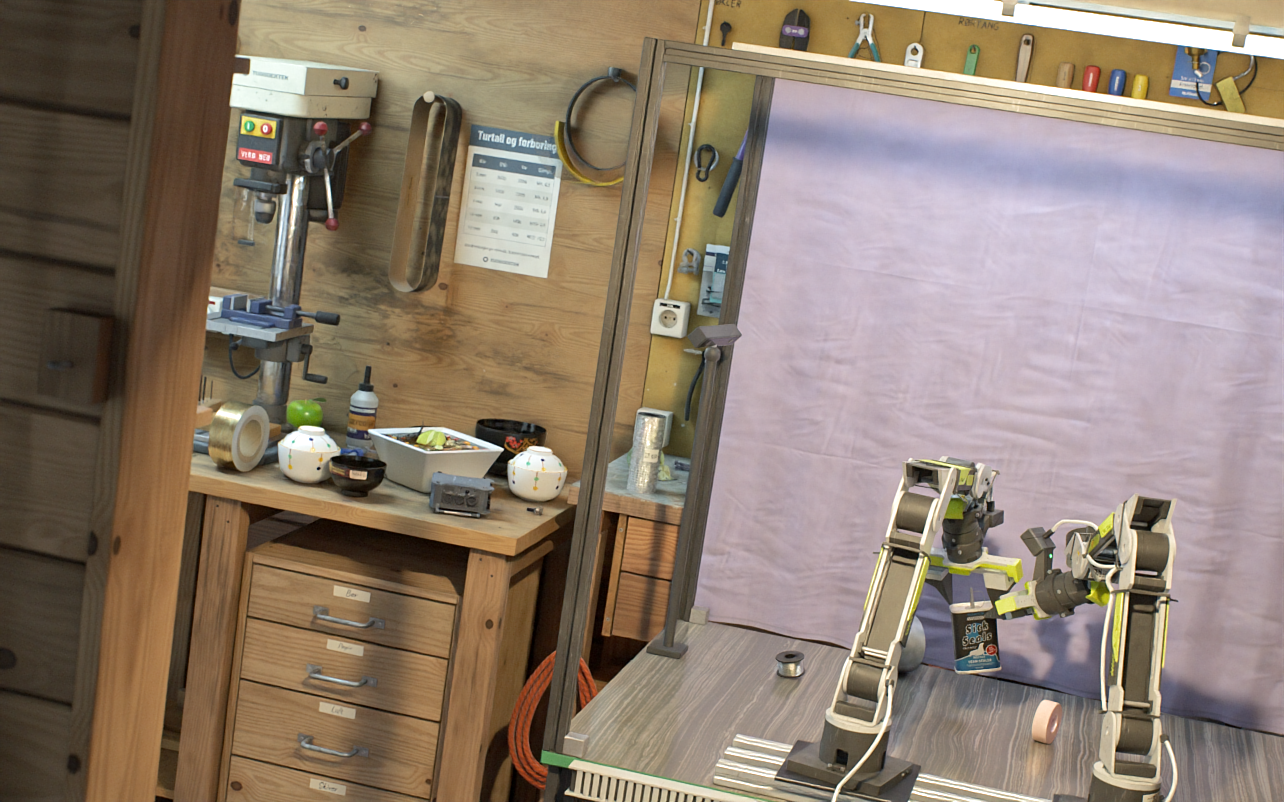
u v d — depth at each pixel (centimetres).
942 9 363.6
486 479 407.1
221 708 414.1
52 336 189.1
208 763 414.6
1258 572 362.1
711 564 384.5
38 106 190.2
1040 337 365.5
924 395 371.6
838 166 369.3
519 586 434.1
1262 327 356.4
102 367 189.5
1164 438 362.7
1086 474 366.4
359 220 454.4
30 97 190.1
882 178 368.4
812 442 377.2
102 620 195.0
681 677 348.1
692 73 431.9
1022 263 364.1
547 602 450.5
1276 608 362.2
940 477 305.4
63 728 198.2
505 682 437.3
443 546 436.3
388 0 446.0
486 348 451.3
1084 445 365.9
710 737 319.4
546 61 439.2
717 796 295.0
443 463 411.6
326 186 423.8
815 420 376.5
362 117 441.9
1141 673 297.1
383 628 404.8
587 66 437.2
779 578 382.9
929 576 341.5
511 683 442.0
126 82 187.4
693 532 380.8
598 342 444.9
